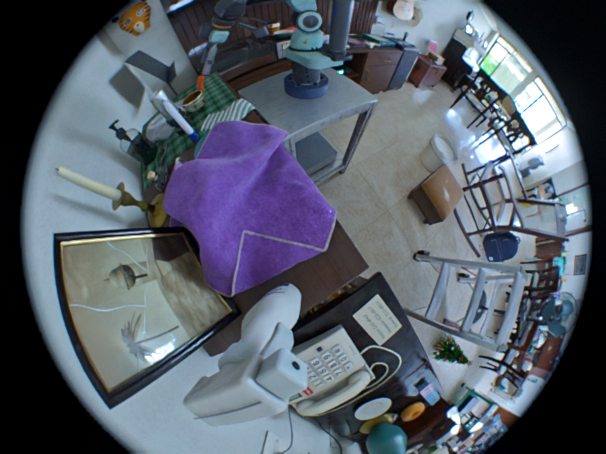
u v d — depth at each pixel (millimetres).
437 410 201
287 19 482
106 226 152
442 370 835
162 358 90
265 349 68
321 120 453
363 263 263
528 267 951
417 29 614
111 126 130
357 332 314
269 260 250
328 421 254
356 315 321
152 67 233
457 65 966
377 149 1190
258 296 254
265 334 121
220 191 209
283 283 246
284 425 201
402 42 702
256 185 276
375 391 277
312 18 179
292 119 451
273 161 292
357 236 1073
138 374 51
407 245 1061
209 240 202
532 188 863
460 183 1157
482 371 716
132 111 284
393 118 1264
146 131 306
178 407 85
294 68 371
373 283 334
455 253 1044
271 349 68
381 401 256
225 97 334
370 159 1172
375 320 318
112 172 190
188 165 199
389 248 1058
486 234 1069
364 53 726
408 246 1060
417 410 211
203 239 194
